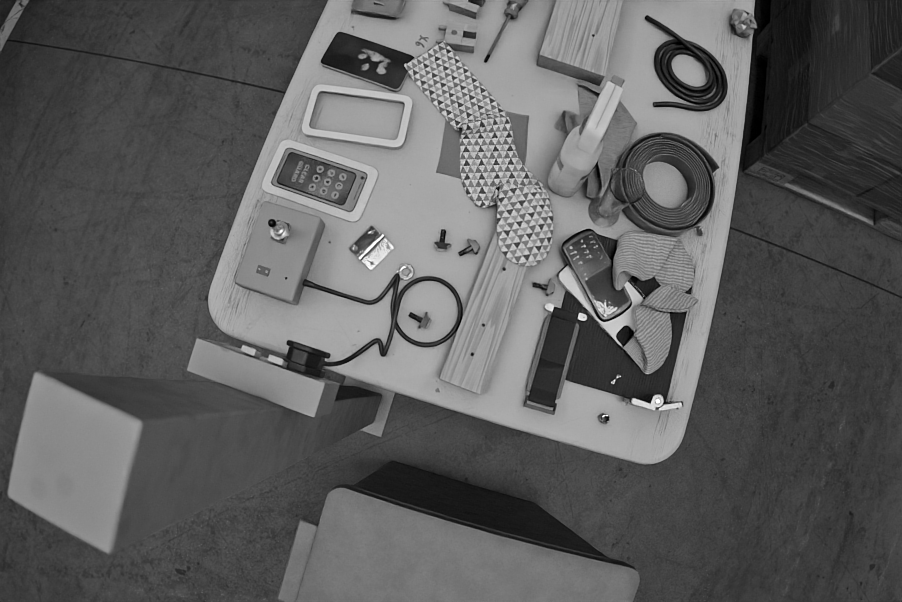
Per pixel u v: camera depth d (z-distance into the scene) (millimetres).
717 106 910
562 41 886
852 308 1602
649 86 914
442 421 1551
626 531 1501
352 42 915
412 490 1094
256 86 1710
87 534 268
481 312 833
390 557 808
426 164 888
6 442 1524
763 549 1485
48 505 270
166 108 1699
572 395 833
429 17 932
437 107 901
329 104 905
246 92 1705
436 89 906
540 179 885
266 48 1730
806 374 1569
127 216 1642
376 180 884
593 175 885
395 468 1367
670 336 838
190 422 344
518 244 846
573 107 905
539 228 849
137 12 1764
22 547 1470
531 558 808
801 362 1575
